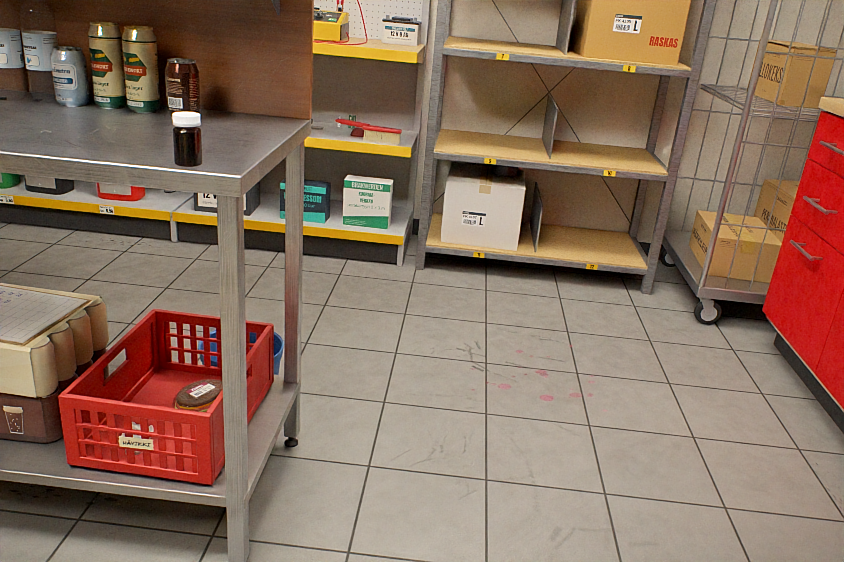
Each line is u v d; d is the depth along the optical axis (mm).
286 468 1805
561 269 3215
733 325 2818
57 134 1278
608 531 1693
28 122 1342
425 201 2949
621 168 2841
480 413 2105
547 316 2752
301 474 1789
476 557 1583
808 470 1981
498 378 2297
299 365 1808
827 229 2251
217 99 1573
